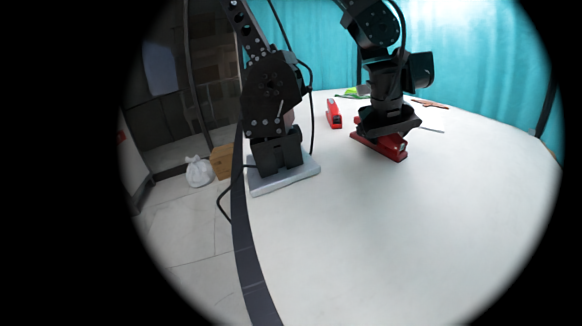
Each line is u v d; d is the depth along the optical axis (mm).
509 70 481
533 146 316
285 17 935
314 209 191
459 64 757
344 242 147
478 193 187
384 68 200
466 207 168
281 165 246
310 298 88
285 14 923
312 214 183
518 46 378
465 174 238
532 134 415
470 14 533
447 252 116
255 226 157
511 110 536
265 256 122
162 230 545
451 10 631
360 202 203
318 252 135
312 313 75
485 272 77
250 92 176
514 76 463
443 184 222
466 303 58
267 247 133
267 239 143
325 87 1446
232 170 265
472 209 162
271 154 220
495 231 117
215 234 705
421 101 892
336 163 294
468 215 155
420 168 270
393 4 130
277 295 86
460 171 249
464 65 725
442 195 200
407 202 196
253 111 189
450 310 59
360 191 223
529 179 178
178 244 521
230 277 482
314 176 257
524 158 255
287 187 229
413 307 73
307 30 1101
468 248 112
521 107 480
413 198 202
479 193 187
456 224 147
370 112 261
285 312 72
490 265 81
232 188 218
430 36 846
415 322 59
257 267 111
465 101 793
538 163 218
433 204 186
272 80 175
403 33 147
